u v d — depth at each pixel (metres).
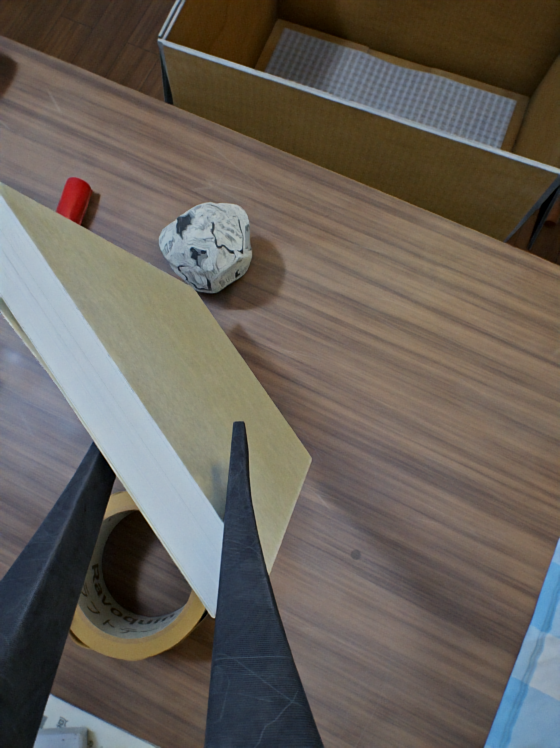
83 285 0.165
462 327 0.401
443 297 0.406
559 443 0.381
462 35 0.693
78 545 0.131
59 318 0.150
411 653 0.355
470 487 0.376
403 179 0.522
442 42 0.714
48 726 0.349
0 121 0.446
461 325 0.401
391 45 0.749
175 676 0.355
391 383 0.393
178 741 0.347
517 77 0.720
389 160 0.508
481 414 0.387
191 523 0.146
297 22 0.773
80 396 0.150
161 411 0.156
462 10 0.662
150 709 0.351
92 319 0.154
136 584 0.368
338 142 0.512
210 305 0.409
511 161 0.460
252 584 0.108
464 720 0.346
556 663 0.351
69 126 0.444
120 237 0.422
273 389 0.394
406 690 0.350
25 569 0.115
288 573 0.367
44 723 0.349
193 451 0.159
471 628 0.357
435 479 0.378
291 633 0.359
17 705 0.099
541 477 0.377
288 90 0.481
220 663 0.094
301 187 0.428
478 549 0.368
